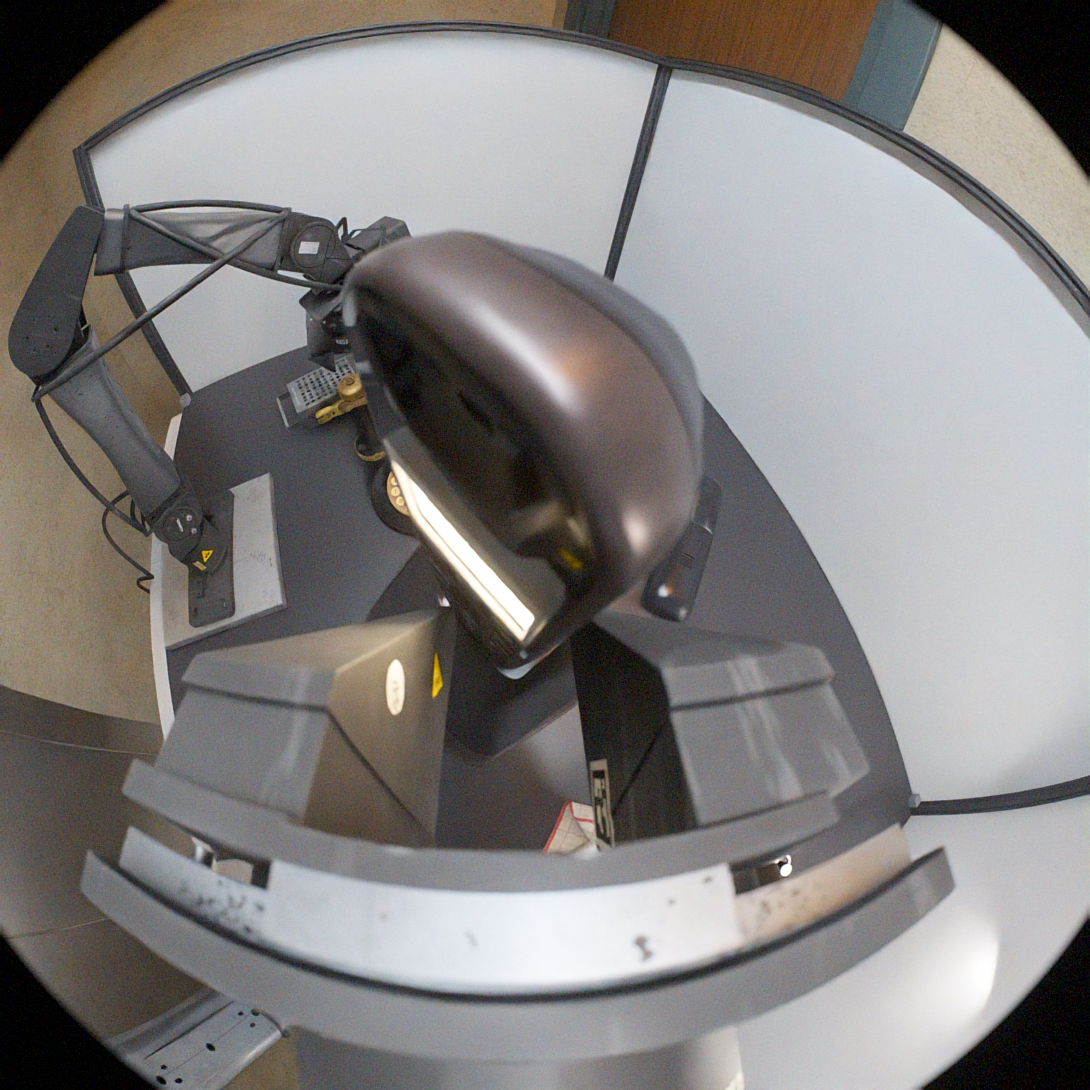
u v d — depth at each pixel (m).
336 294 0.318
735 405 0.613
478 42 0.228
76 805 0.299
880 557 0.429
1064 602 0.149
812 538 0.546
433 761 0.087
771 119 0.253
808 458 0.509
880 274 0.277
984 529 0.260
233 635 0.393
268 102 0.196
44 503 0.465
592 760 0.087
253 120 0.210
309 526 0.469
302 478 0.499
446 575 0.107
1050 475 0.155
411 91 0.283
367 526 0.480
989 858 0.141
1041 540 0.180
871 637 0.467
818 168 0.256
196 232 0.152
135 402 0.972
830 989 0.155
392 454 0.063
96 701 0.536
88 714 0.472
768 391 0.535
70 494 0.586
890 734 0.426
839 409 0.426
